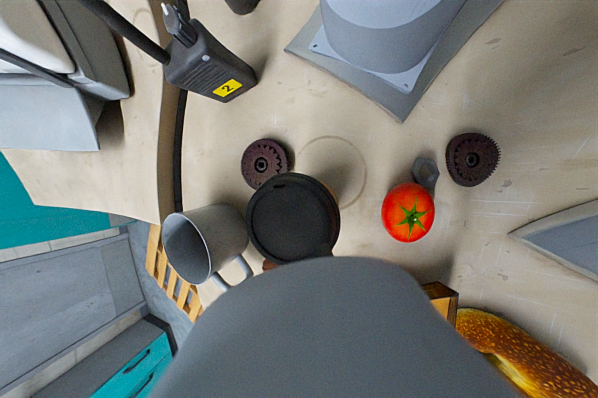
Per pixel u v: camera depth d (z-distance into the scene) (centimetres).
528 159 15.3
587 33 13.9
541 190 15.4
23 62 19.5
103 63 21.7
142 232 151.3
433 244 19.6
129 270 162.6
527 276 16.9
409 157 19.1
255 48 21.5
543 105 14.6
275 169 21.6
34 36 18.6
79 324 135.3
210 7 22.3
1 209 93.9
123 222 136.4
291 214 12.6
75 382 128.8
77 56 20.3
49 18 19.7
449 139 17.1
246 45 21.8
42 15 19.3
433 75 15.3
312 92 20.9
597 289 16.1
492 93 15.1
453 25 14.4
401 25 9.9
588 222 14.4
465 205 17.6
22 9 18.5
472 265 18.1
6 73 25.0
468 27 14.2
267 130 23.1
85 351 140.9
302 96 21.3
